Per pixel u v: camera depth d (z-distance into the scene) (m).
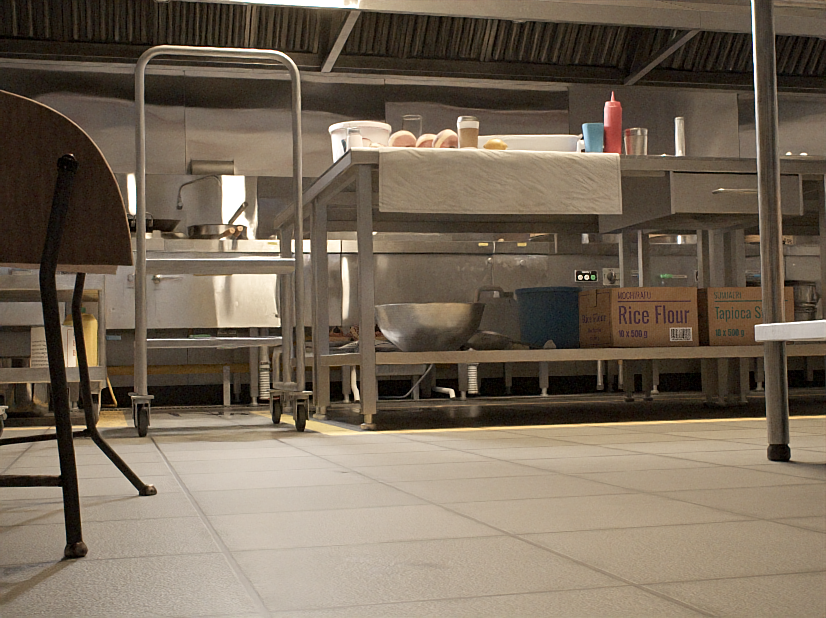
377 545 1.182
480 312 3.554
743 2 6.897
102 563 1.107
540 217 4.904
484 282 5.931
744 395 4.401
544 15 6.032
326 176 3.675
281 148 6.660
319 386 3.989
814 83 7.430
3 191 1.170
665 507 1.437
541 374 6.249
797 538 1.170
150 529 1.337
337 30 6.532
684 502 1.484
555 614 0.842
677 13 6.226
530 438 2.797
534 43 6.852
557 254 6.080
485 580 0.979
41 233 1.175
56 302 1.138
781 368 2.047
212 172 6.454
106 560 1.125
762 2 2.079
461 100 6.947
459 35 6.735
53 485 1.153
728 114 7.392
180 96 6.531
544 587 0.943
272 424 3.760
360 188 3.330
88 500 1.652
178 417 4.472
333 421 3.877
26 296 4.296
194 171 6.430
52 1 6.122
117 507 1.560
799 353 3.664
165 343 3.520
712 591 0.913
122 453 2.581
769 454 2.052
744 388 4.394
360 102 6.791
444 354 3.373
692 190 3.585
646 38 6.971
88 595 0.950
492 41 6.778
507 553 1.116
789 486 1.641
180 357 6.457
